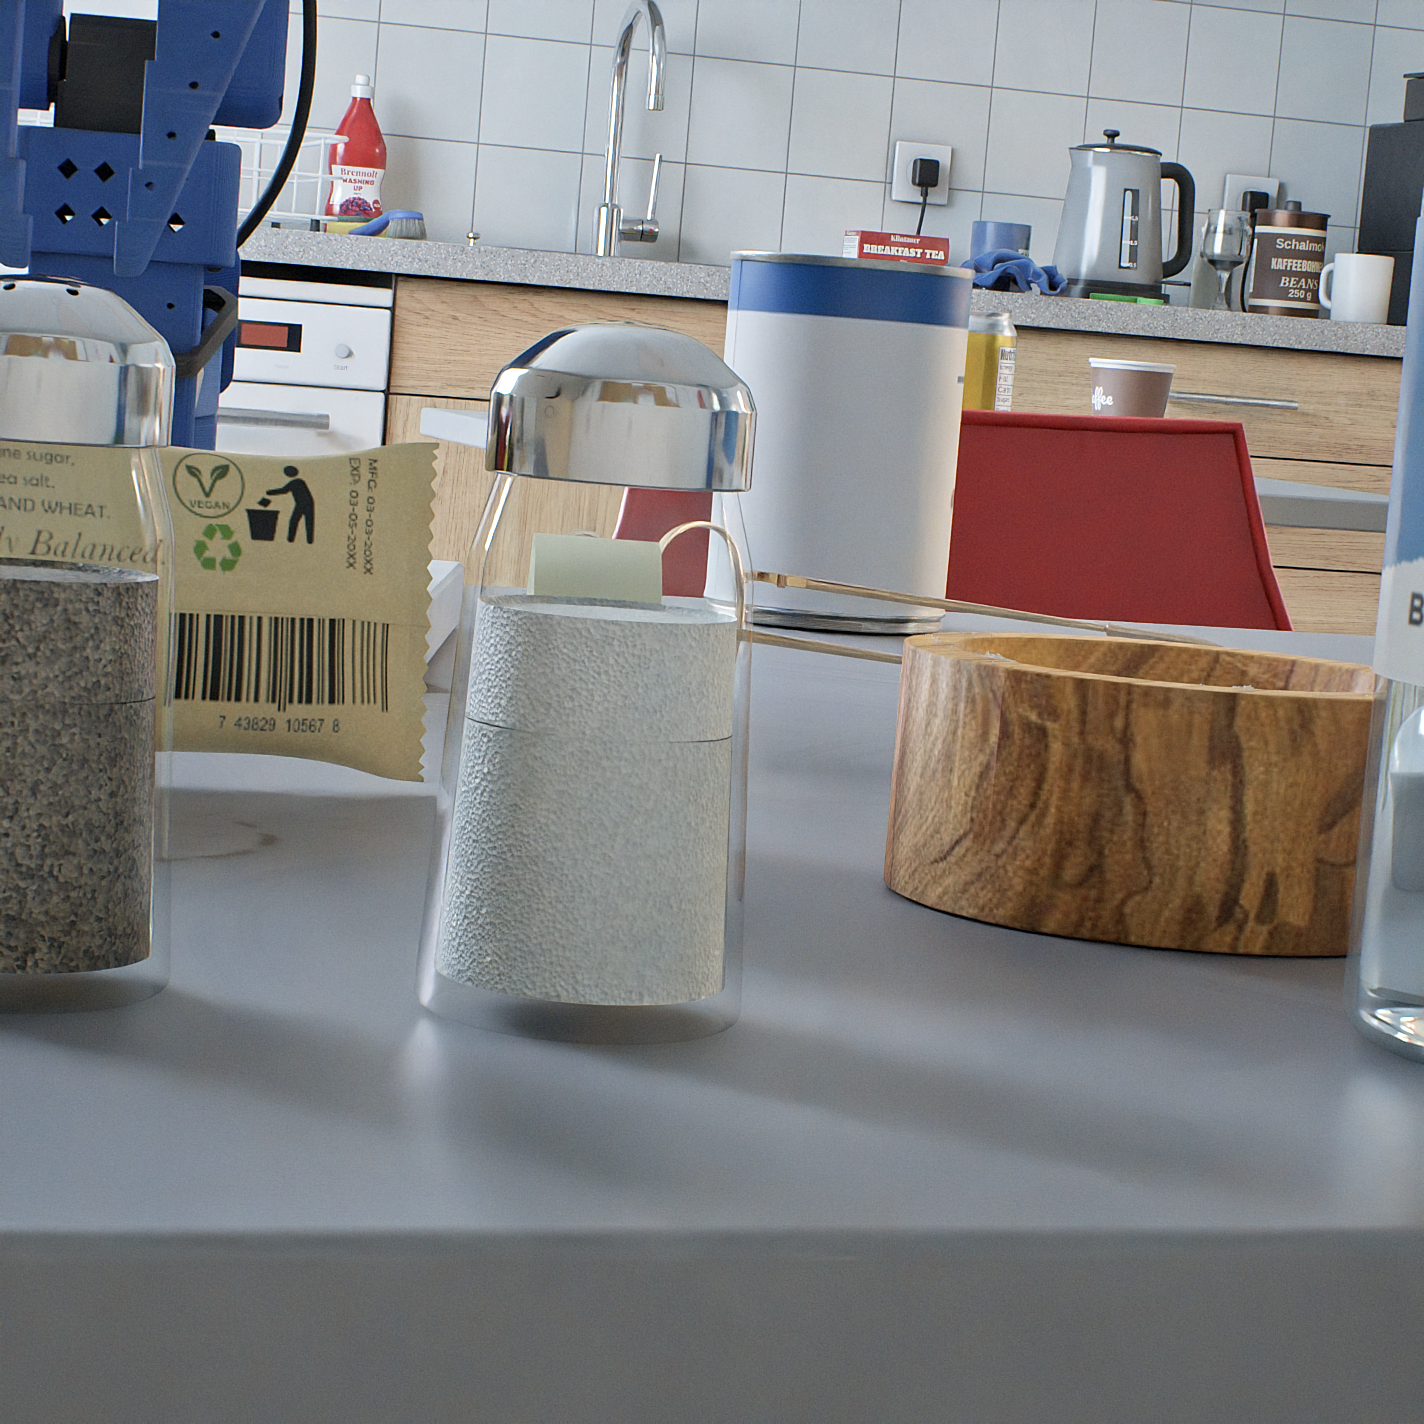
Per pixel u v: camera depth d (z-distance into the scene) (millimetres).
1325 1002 502
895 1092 418
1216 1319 363
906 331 1064
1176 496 1798
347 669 635
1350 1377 369
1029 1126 405
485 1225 341
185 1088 390
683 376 429
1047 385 4552
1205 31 5173
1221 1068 448
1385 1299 369
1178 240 4967
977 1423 356
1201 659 610
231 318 827
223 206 800
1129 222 4844
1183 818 532
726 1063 426
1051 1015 475
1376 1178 393
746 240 5004
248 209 4375
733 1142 385
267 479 629
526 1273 340
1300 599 4698
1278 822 533
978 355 2751
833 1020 459
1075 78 5121
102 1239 328
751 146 4989
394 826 599
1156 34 5150
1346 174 5269
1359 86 5257
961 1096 418
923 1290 353
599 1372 344
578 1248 342
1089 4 5114
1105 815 535
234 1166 356
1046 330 4564
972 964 510
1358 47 5249
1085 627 790
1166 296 4884
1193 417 4619
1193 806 532
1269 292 4966
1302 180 5249
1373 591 4729
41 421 416
